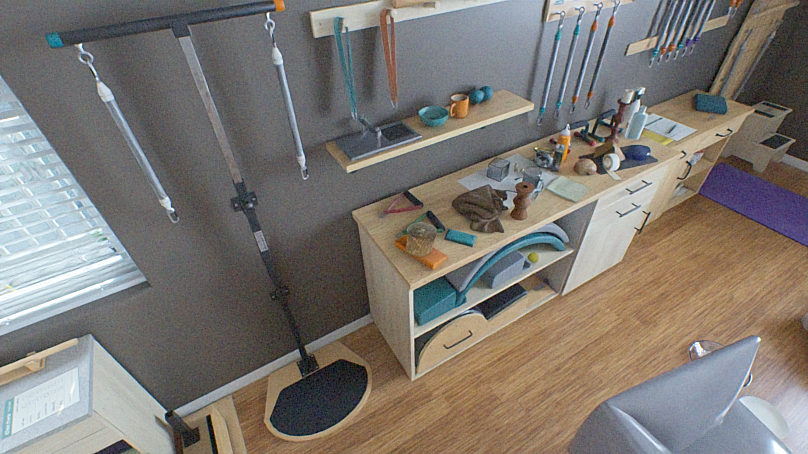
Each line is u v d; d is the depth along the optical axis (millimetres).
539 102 2016
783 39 3099
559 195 1784
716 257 2636
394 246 1575
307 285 1900
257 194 1480
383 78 1476
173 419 1702
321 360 2144
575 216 2031
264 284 1754
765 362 2069
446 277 1838
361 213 1739
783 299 2364
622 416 1205
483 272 1797
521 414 1913
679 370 1304
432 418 1913
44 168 1157
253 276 1695
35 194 1164
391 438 1851
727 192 3140
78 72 1013
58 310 1392
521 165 1982
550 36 1794
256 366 2048
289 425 1889
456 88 1684
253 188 1457
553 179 1882
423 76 1563
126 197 1246
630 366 2078
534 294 2346
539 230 1842
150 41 1053
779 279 2478
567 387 2005
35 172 1116
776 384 1980
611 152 1945
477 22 1550
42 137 1101
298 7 1191
